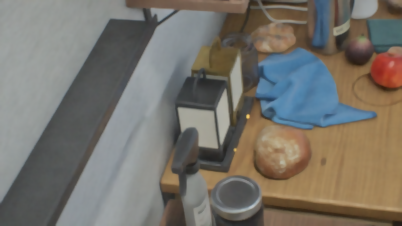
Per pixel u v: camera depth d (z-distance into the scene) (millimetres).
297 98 1421
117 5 1055
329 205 1239
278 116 1390
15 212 778
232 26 1635
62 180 806
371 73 1420
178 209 1256
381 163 1287
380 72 1397
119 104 1097
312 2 1464
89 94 911
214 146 1294
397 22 1568
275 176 1272
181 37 1364
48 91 875
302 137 1284
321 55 1527
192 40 1435
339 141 1337
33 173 818
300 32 1593
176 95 1368
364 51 1460
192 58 1447
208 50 1346
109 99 881
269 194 1261
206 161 1309
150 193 1275
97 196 1049
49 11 859
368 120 1370
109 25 1018
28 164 830
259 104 1434
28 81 826
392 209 1210
